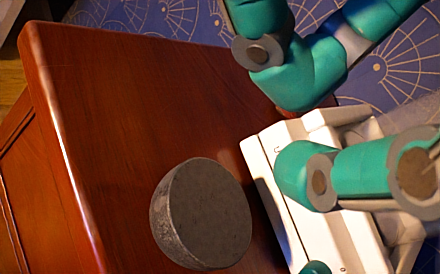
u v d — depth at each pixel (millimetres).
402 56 562
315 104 112
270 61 102
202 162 253
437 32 525
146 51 311
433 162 57
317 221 299
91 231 212
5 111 1154
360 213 308
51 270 304
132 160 254
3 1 1058
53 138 224
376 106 598
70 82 241
